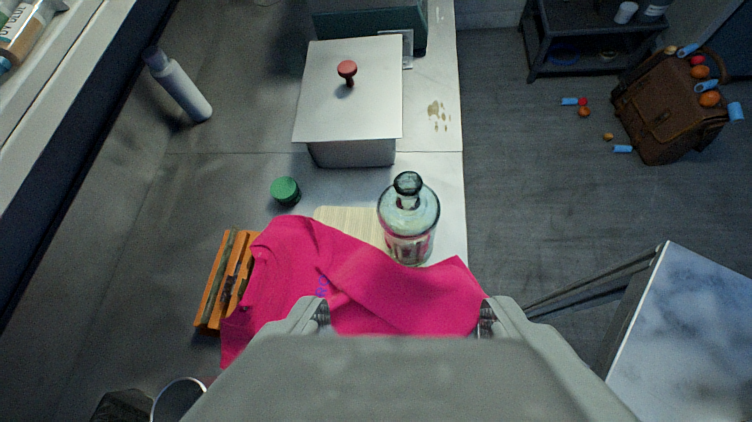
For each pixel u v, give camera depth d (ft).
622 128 4.911
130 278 1.694
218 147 2.018
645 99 4.372
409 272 1.323
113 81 1.817
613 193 4.481
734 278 1.267
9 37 0.737
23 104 0.680
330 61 1.761
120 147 1.747
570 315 3.883
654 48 5.006
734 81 5.025
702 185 4.372
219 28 2.572
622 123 4.949
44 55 0.716
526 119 5.205
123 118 1.761
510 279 4.152
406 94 2.014
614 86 5.271
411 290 1.351
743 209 4.167
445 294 1.338
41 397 1.395
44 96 0.718
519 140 5.049
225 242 1.605
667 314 1.242
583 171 4.682
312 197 1.771
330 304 1.385
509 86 5.549
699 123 3.770
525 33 5.669
